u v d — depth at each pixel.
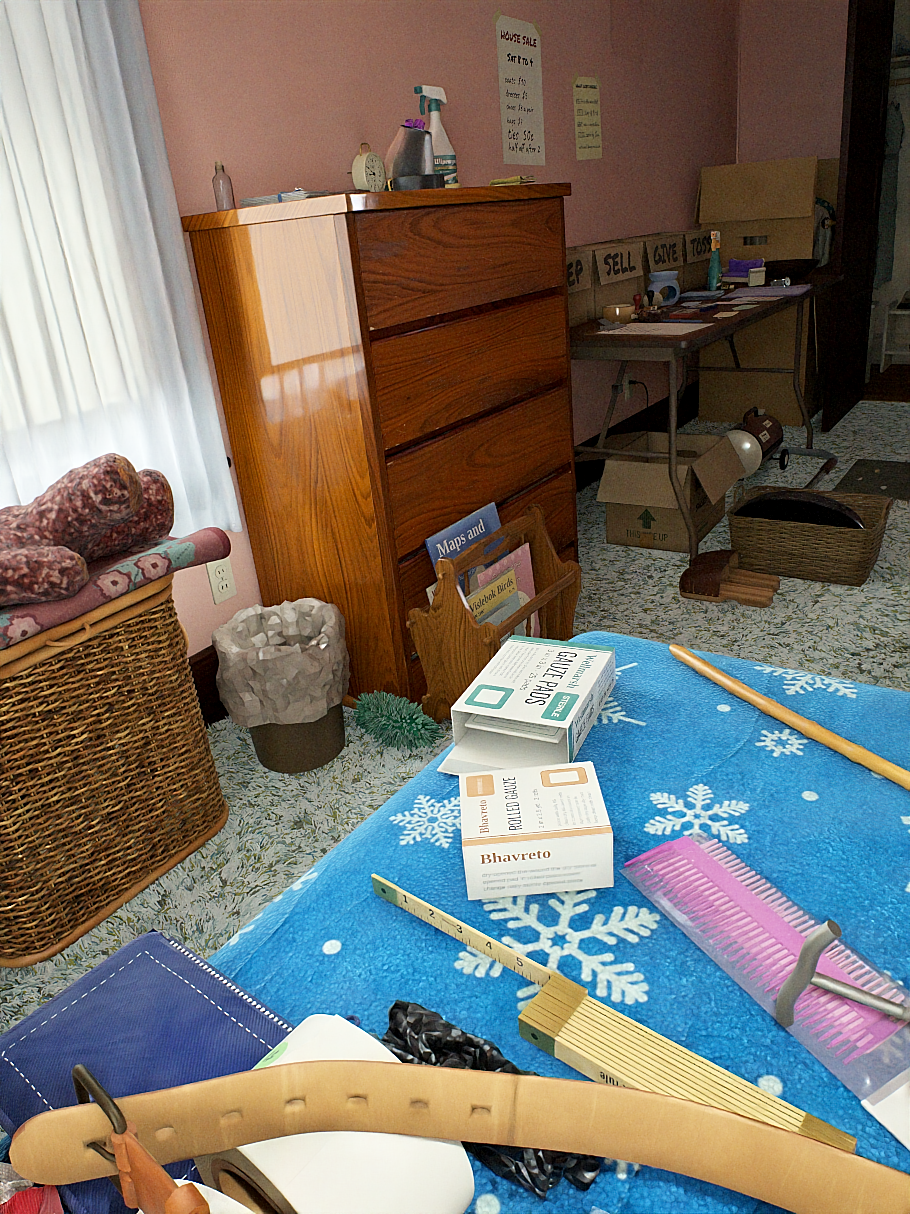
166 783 1.594
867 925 0.564
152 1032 0.501
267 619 1.963
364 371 1.699
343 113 2.169
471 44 2.543
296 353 1.784
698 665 0.874
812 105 4.226
